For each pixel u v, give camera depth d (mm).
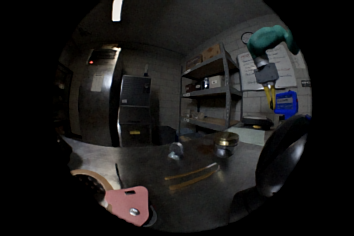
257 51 159
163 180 117
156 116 2144
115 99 1328
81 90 608
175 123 2437
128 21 772
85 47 729
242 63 894
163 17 886
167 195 76
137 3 428
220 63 957
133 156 184
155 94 2139
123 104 1179
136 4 442
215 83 886
